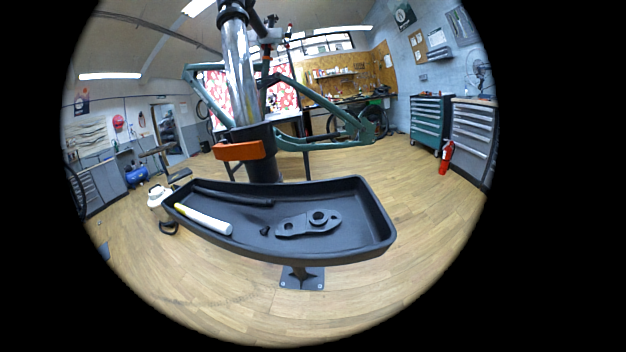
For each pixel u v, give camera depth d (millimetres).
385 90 1993
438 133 596
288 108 2124
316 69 2573
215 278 289
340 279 245
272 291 247
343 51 2382
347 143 377
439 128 578
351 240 65
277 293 233
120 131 1221
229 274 341
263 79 453
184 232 630
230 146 138
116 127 1063
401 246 236
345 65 2454
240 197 151
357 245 58
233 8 129
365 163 1274
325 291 201
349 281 212
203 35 1775
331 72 2493
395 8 783
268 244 82
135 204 778
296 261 52
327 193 136
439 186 356
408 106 1423
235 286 262
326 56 2519
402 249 214
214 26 1650
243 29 153
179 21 1032
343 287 190
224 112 548
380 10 1144
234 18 139
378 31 1555
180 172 1123
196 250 478
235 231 101
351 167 1306
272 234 95
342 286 198
